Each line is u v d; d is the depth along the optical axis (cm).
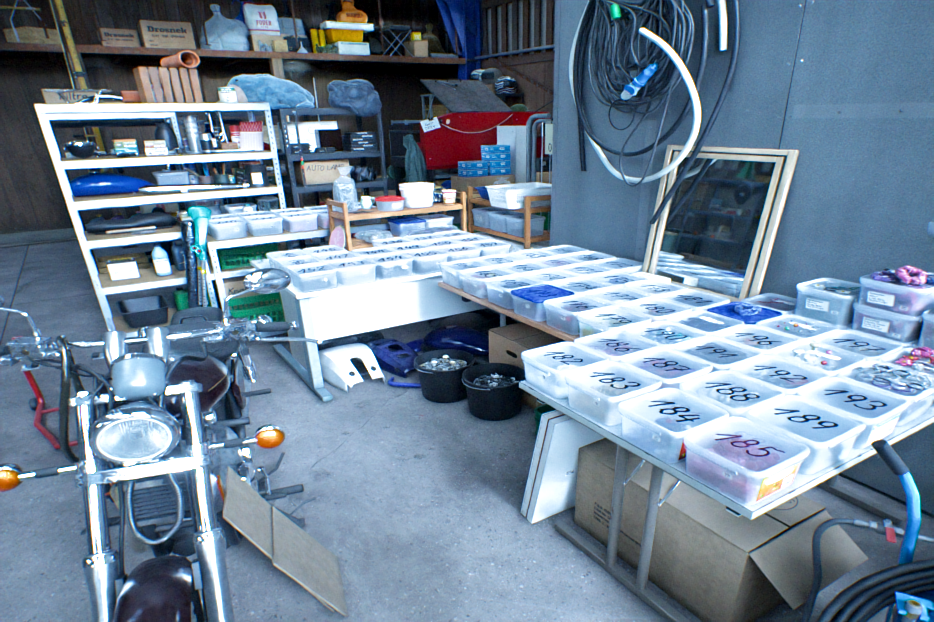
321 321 307.5
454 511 222.0
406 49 787.0
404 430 280.5
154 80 343.0
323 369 330.7
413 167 617.9
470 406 292.3
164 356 150.0
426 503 226.9
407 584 187.1
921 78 181.5
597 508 200.0
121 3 704.5
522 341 297.1
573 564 194.5
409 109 936.4
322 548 193.0
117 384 132.0
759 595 165.4
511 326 318.5
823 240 219.8
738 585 155.9
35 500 231.1
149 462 131.2
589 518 205.7
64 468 130.3
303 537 186.0
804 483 132.2
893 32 184.2
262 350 380.2
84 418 133.5
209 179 397.9
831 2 196.2
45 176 728.5
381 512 221.9
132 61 729.1
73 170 741.0
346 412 298.4
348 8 748.4
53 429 285.0
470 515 219.6
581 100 300.1
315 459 257.3
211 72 778.8
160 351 149.6
